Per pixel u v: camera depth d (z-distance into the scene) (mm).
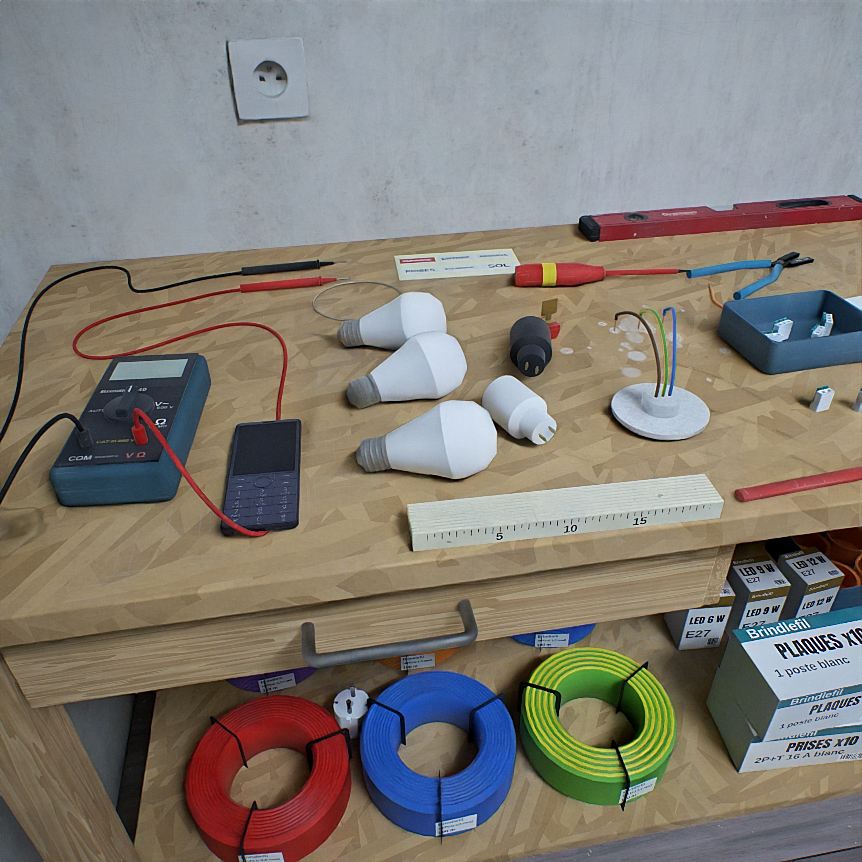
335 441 612
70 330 784
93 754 1164
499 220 1003
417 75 883
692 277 860
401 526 527
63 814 633
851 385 668
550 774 939
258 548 511
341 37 847
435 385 631
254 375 701
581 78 917
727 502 542
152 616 485
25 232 908
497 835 906
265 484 551
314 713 975
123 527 531
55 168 873
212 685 1089
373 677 1095
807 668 895
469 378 690
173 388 612
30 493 564
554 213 1011
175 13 806
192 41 824
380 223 977
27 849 909
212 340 760
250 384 688
